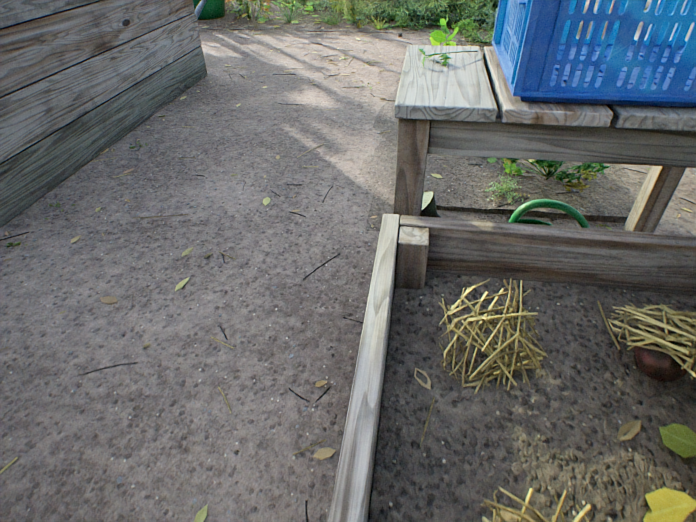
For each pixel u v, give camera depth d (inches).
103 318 35.82
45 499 24.85
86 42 55.69
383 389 21.51
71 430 28.14
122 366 32.02
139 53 66.20
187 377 31.20
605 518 16.91
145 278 39.65
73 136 54.94
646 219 37.83
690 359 19.39
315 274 39.77
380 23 117.26
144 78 68.43
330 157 58.34
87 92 56.58
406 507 17.19
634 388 21.46
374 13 123.81
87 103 56.74
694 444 18.81
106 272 40.36
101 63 58.59
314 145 61.30
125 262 41.47
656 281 26.11
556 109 23.01
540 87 23.02
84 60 56.05
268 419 28.57
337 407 29.19
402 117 24.29
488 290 26.88
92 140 58.20
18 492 25.16
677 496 16.37
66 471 26.07
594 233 25.34
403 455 18.94
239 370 31.62
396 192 27.65
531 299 26.18
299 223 46.25
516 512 14.40
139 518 24.04
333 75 86.52
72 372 31.67
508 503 17.36
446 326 24.62
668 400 20.94
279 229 45.42
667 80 24.74
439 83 26.61
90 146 57.94
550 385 21.49
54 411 29.20
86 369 31.87
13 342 33.97
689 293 26.28
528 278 27.39
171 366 31.96
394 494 17.65
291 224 46.12
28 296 38.03
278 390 30.26
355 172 54.97
